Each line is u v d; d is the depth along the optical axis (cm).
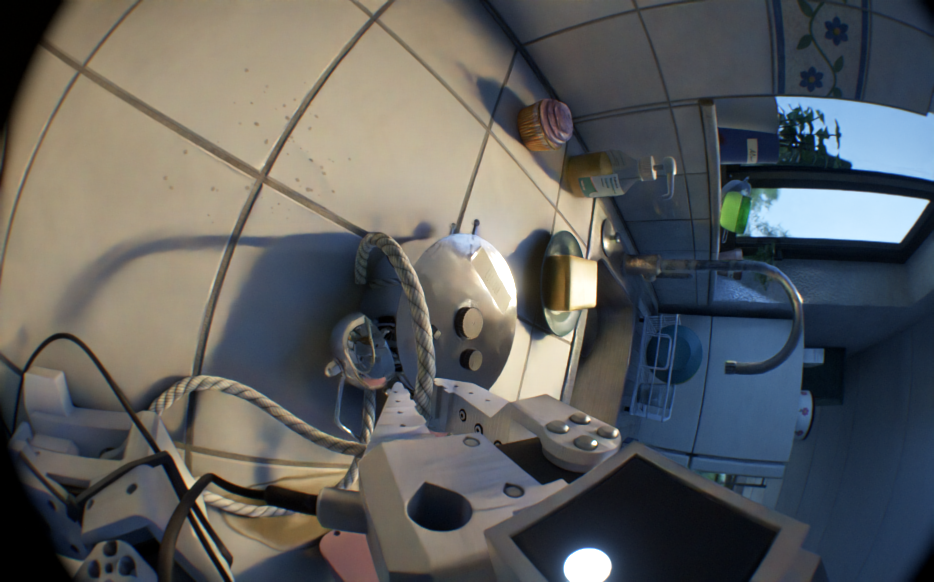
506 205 32.1
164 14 5.9
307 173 16.1
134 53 5.4
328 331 17.8
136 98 6.7
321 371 17.3
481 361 21.4
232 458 12.1
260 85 12.7
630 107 38.2
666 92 33.4
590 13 26.2
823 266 74.3
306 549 14.4
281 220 15.1
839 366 100.7
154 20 5.5
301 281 16.3
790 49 18.0
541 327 38.7
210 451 11.1
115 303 7.4
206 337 11.8
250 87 12.3
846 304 64.6
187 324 10.9
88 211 5.6
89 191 5.4
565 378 44.6
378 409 20.6
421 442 7.0
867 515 40.0
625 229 70.6
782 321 86.8
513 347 33.8
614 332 81.2
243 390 11.9
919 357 39.5
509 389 33.5
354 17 16.6
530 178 36.0
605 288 70.0
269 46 12.4
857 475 66.3
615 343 80.0
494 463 6.6
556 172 41.1
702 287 89.4
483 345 22.2
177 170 9.8
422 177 23.3
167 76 7.8
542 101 31.8
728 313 108.3
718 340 101.3
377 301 17.9
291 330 15.8
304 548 14.3
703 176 45.6
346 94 17.5
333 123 17.1
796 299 41.7
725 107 33.3
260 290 14.3
